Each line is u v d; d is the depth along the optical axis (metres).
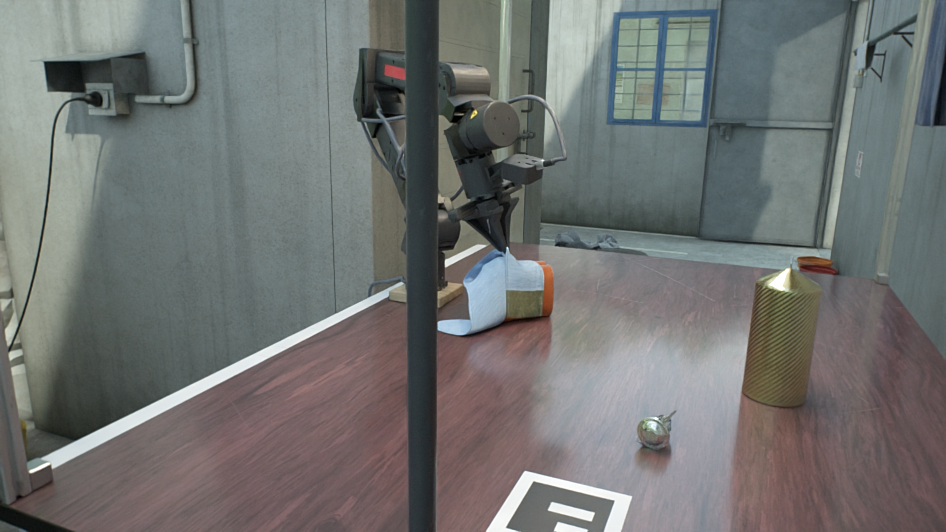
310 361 0.817
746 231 5.833
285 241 1.728
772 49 5.451
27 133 2.026
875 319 1.025
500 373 0.792
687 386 0.765
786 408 0.714
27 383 2.311
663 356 0.856
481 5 2.072
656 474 0.581
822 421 0.685
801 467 0.596
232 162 1.740
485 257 0.990
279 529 0.496
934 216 2.320
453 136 0.915
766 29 5.431
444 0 1.831
